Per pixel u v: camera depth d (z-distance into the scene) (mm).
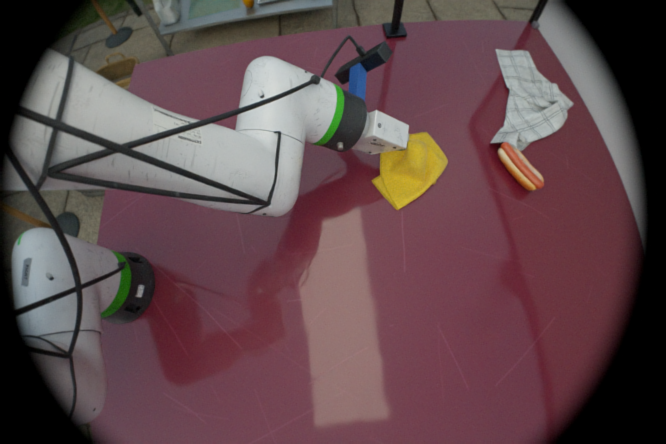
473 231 572
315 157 654
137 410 489
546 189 593
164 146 247
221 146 297
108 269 458
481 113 670
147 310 556
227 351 522
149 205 638
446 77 715
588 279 520
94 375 331
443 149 641
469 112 673
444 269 550
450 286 538
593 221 560
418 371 491
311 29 2017
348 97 440
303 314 538
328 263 568
